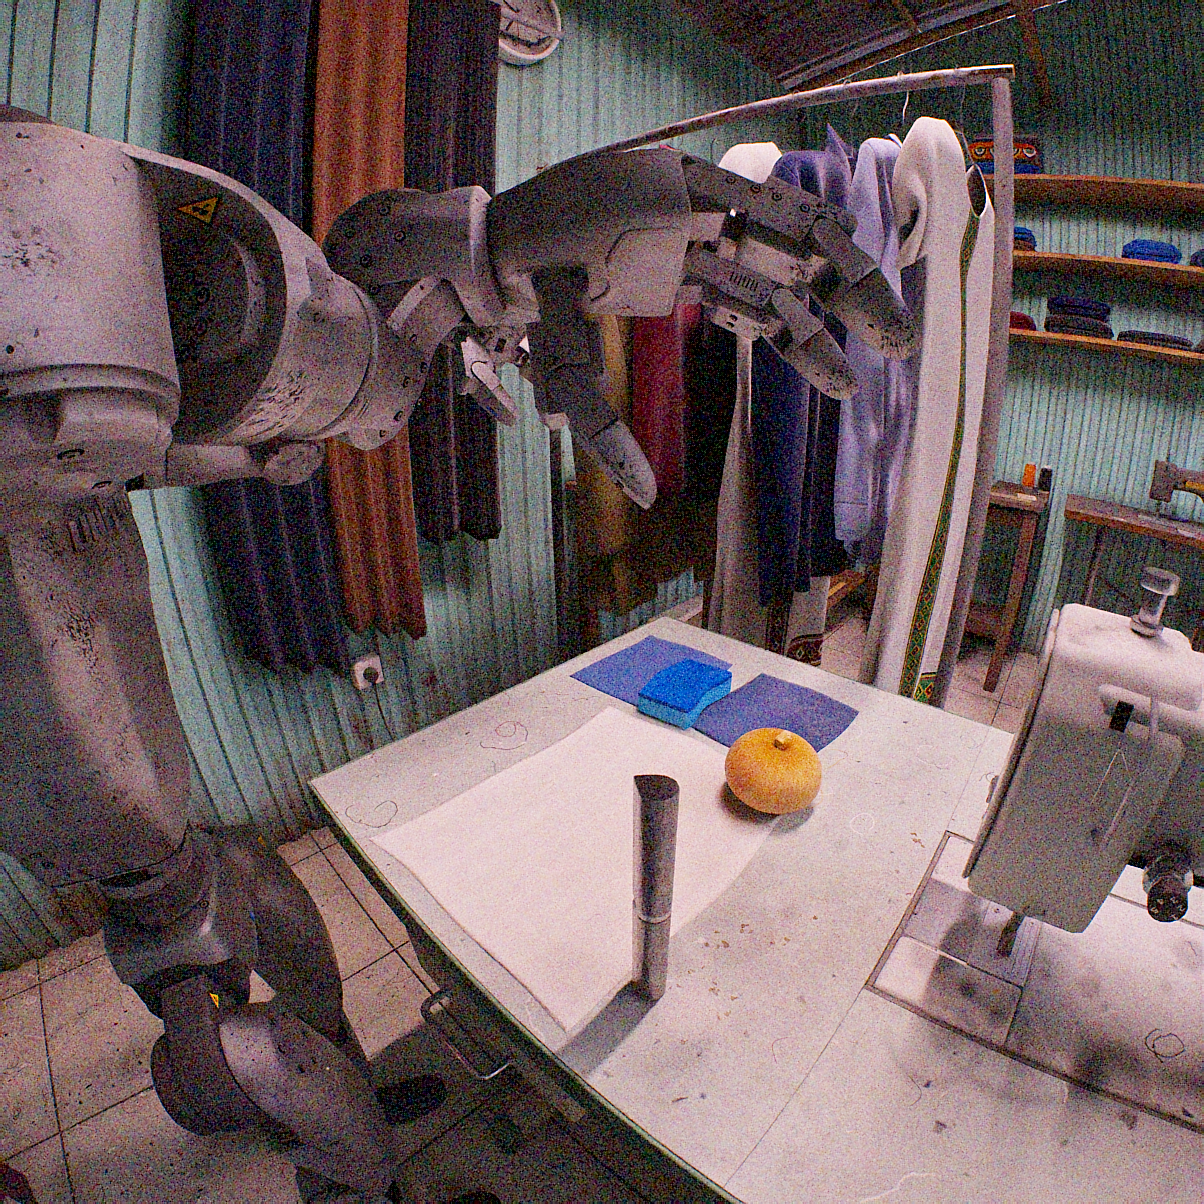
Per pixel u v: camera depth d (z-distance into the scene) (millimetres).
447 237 180
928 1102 234
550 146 1398
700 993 322
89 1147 502
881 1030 284
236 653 1136
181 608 1023
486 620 1690
